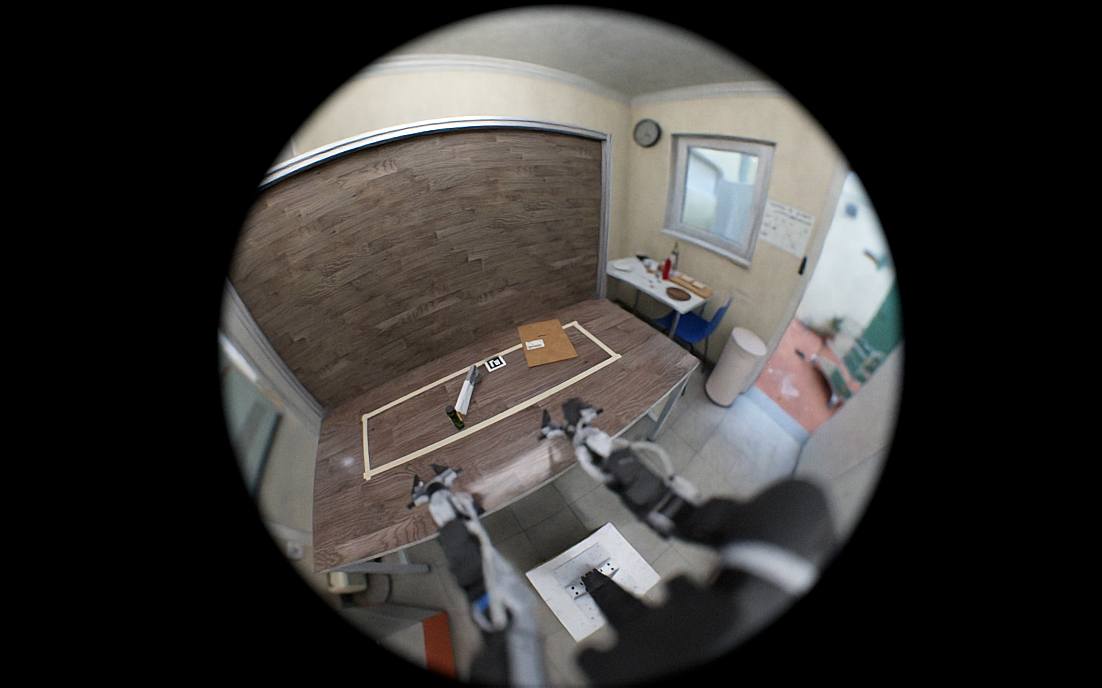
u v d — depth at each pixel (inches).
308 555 14.26
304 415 35.38
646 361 36.19
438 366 35.65
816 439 36.09
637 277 64.71
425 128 14.75
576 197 34.96
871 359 32.41
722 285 59.01
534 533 37.58
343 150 10.42
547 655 15.89
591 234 41.87
